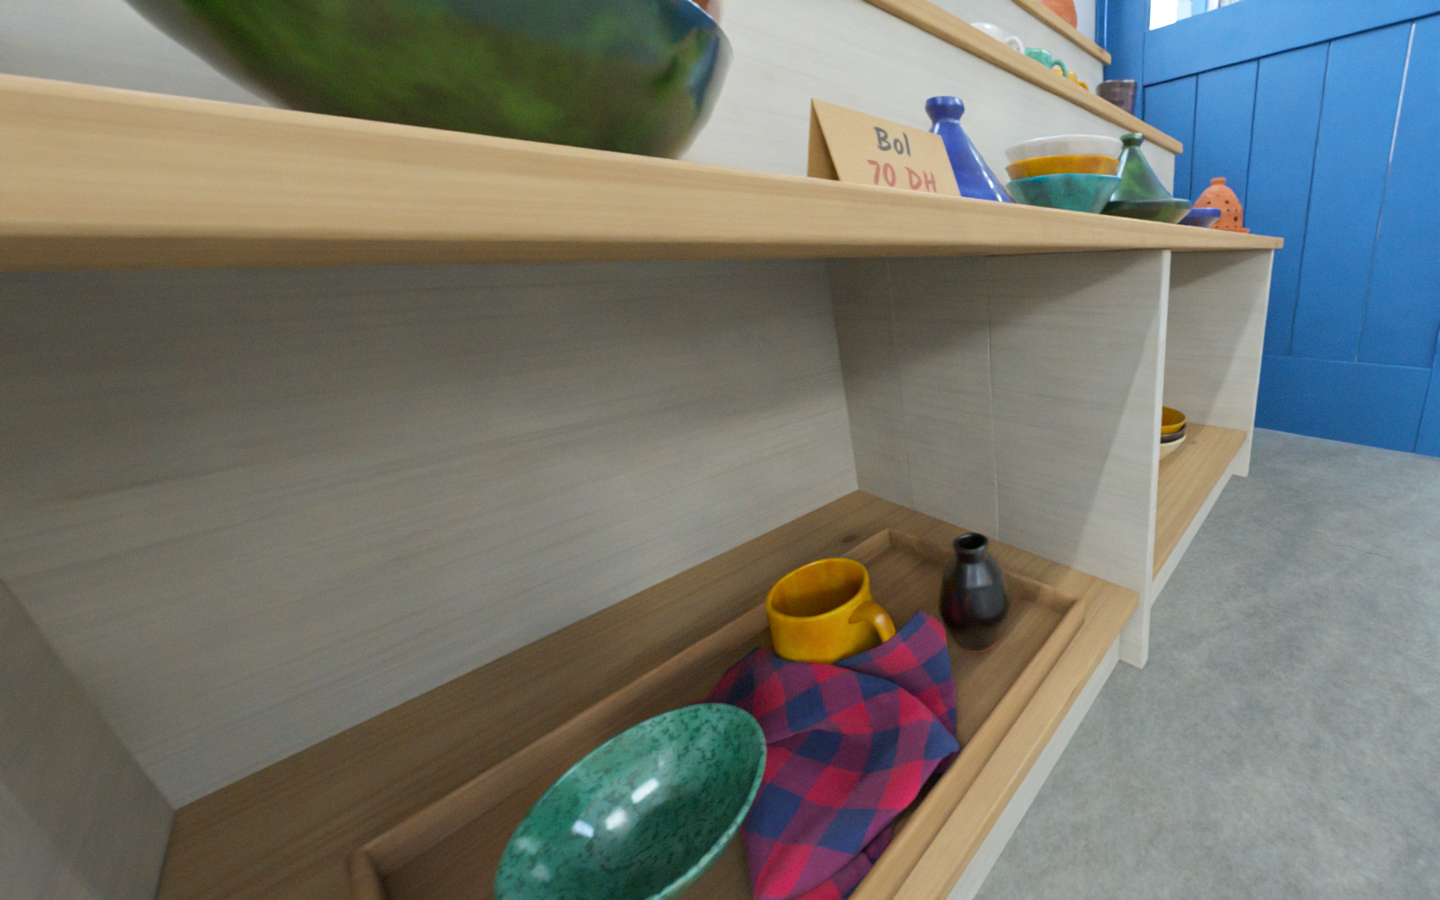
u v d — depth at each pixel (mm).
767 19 327
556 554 506
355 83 120
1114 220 315
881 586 562
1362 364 1139
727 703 393
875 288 667
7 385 288
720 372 614
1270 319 1243
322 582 389
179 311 327
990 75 513
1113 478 527
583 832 300
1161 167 944
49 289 294
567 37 130
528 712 420
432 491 430
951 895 345
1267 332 1255
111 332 310
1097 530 557
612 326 518
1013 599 533
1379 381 1127
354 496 396
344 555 396
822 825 309
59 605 309
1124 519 533
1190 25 1181
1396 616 643
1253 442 1250
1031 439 578
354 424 391
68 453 304
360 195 81
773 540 673
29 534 298
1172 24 1204
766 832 304
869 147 203
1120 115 749
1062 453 558
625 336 529
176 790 350
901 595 546
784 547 656
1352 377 1158
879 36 398
